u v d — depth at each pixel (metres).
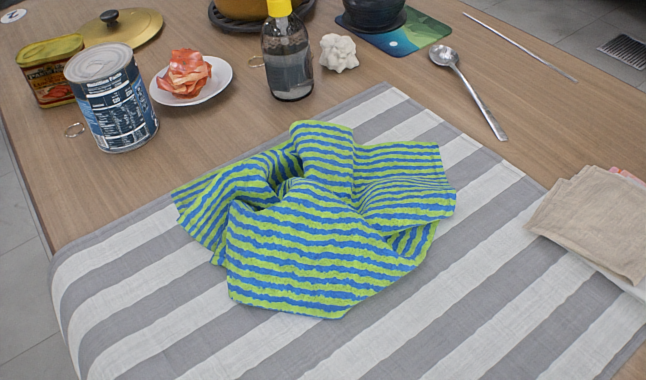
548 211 0.551
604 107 0.676
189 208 0.525
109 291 0.522
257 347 0.472
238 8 0.839
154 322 0.497
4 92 0.813
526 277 0.503
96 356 0.476
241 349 0.472
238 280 0.496
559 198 0.563
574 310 0.474
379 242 0.486
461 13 0.870
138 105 0.657
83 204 0.618
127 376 0.455
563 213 0.542
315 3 0.929
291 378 0.450
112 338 0.483
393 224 0.522
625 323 0.460
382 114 0.693
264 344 0.474
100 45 0.661
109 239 0.575
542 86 0.716
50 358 1.316
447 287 0.502
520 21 2.328
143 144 0.687
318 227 0.512
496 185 0.590
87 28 0.899
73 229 0.591
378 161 0.620
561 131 0.649
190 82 0.723
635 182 0.575
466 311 0.483
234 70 0.795
